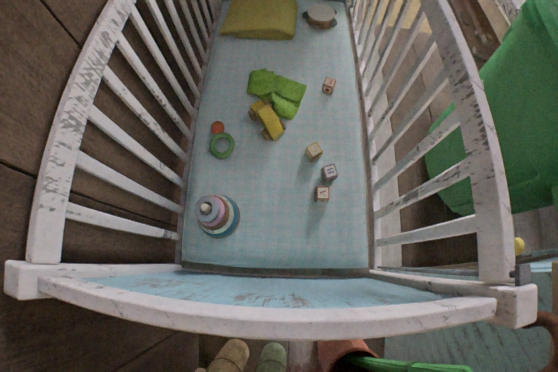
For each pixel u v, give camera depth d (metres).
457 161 0.901
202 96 0.796
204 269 0.696
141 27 0.444
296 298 0.351
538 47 0.411
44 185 0.247
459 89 0.309
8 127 0.212
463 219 0.313
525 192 0.635
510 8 0.918
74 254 0.347
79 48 0.325
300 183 0.698
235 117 0.754
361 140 0.751
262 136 0.736
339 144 0.727
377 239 0.683
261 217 0.676
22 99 0.230
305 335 0.206
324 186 0.659
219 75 0.799
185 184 0.768
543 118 0.455
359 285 0.498
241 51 0.825
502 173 0.246
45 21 0.239
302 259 0.654
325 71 0.798
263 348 0.948
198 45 0.799
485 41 1.232
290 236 0.661
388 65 1.331
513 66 0.533
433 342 0.601
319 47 0.827
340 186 0.697
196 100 0.854
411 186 1.143
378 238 0.682
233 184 0.699
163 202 0.619
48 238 0.250
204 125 0.754
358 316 0.215
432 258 1.051
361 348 0.648
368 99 0.816
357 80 0.858
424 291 0.357
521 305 0.179
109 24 0.338
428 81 1.306
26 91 0.234
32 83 0.243
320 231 0.665
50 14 0.244
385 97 1.271
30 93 0.242
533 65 0.441
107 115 0.434
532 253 0.948
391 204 0.594
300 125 0.744
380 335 0.204
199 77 0.855
